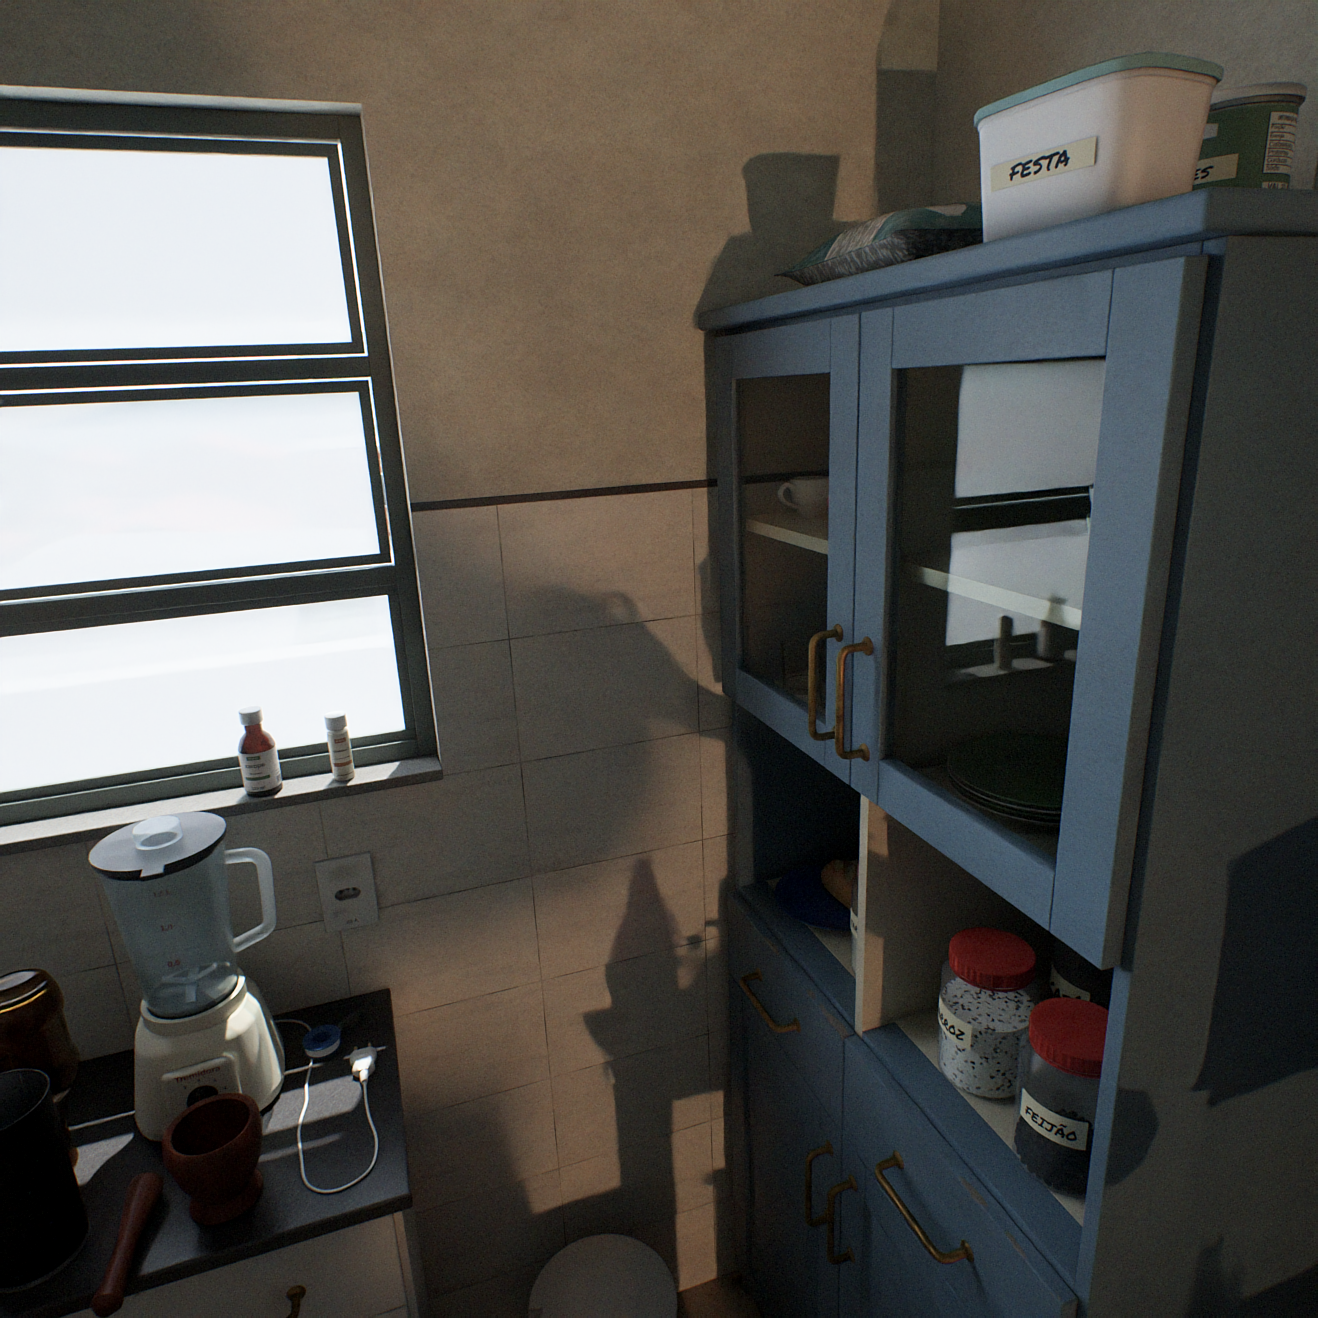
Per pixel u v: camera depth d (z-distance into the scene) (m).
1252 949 0.762
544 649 1.353
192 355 1.153
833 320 0.967
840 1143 1.229
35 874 1.199
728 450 1.272
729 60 1.220
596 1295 1.459
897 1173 1.088
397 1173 1.069
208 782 1.290
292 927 1.336
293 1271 1.033
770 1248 1.560
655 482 1.342
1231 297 0.575
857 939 1.148
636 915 1.531
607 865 1.487
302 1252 1.030
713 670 1.457
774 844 1.523
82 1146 1.130
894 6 1.275
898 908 1.135
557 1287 1.481
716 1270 1.818
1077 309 0.655
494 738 1.363
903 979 1.171
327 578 1.271
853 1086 1.168
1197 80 0.669
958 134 1.294
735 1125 1.645
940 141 1.332
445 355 1.199
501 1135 1.558
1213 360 0.583
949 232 0.911
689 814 1.514
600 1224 1.685
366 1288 1.072
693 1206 1.751
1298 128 0.856
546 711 1.380
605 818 1.462
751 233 1.292
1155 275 0.590
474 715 1.343
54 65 0.989
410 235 1.148
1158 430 0.604
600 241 1.226
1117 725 0.672
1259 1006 0.787
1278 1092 0.833
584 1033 1.559
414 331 1.179
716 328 1.238
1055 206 0.719
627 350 1.277
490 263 1.188
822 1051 1.244
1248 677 0.673
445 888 1.401
